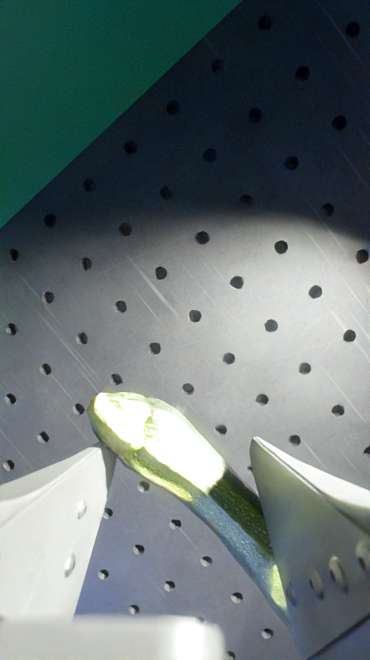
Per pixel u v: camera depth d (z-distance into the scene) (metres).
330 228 0.257
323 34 0.240
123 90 0.236
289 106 0.248
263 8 0.241
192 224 0.264
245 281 0.266
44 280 0.278
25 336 0.286
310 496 0.077
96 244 0.271
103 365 0.284
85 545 0.100
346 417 0.275
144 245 0.269
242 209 0.260
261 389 0.277
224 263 0.266
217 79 0.249
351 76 0.242
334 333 0.267
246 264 0.265
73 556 0.088
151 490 0.296
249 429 0.282
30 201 0.271
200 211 0.262
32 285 0.280
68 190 0.267
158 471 0.116
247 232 0.262
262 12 0.241
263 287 0.266
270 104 0.249
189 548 0.300
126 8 0.183
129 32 0.198
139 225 0.267
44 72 0.182
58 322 0.282
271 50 0.244
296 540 0.086
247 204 0.270
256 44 0.244
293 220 0.258
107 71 0.211
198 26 0.233
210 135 0.254
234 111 0.251
